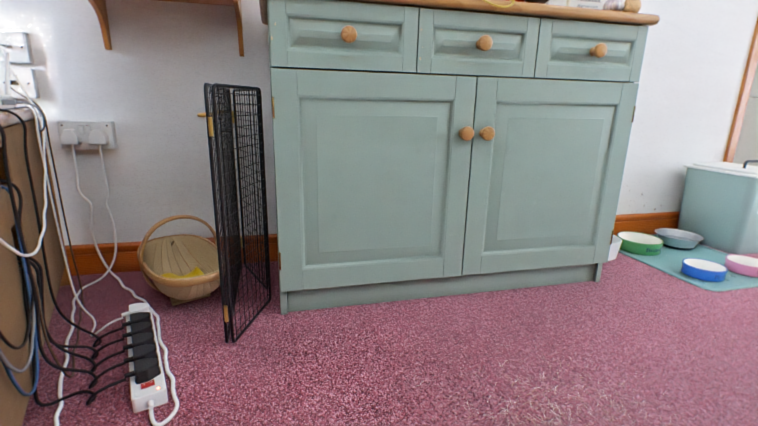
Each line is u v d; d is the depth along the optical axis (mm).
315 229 1091
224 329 988
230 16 1303
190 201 1416
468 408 810
